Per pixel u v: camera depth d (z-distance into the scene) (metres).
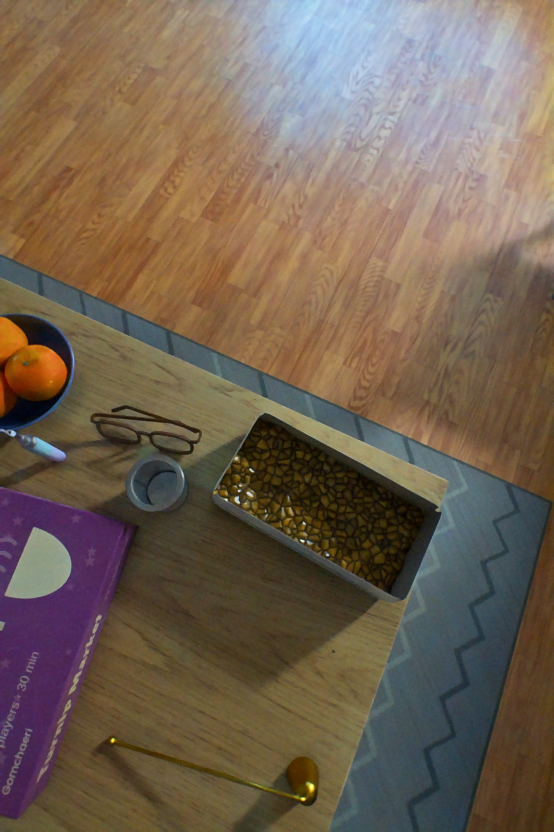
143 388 0.545
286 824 0.419
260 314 1.093
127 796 0.420
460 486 0.978
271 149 1.255
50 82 1.297
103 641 0.459
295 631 0.469
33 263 1.110
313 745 0.439
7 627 0.410
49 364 0.454
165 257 1.132
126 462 0.516
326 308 1.106
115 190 1.189
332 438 0.535
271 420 0.487
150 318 1.078
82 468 0.512
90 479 0.509
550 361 1.087
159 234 1.152
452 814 0.796
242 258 1.140
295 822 0.420
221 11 1.419
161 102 1.291
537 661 0.883
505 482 0.986
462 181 1.248
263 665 0.458
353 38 1.407
